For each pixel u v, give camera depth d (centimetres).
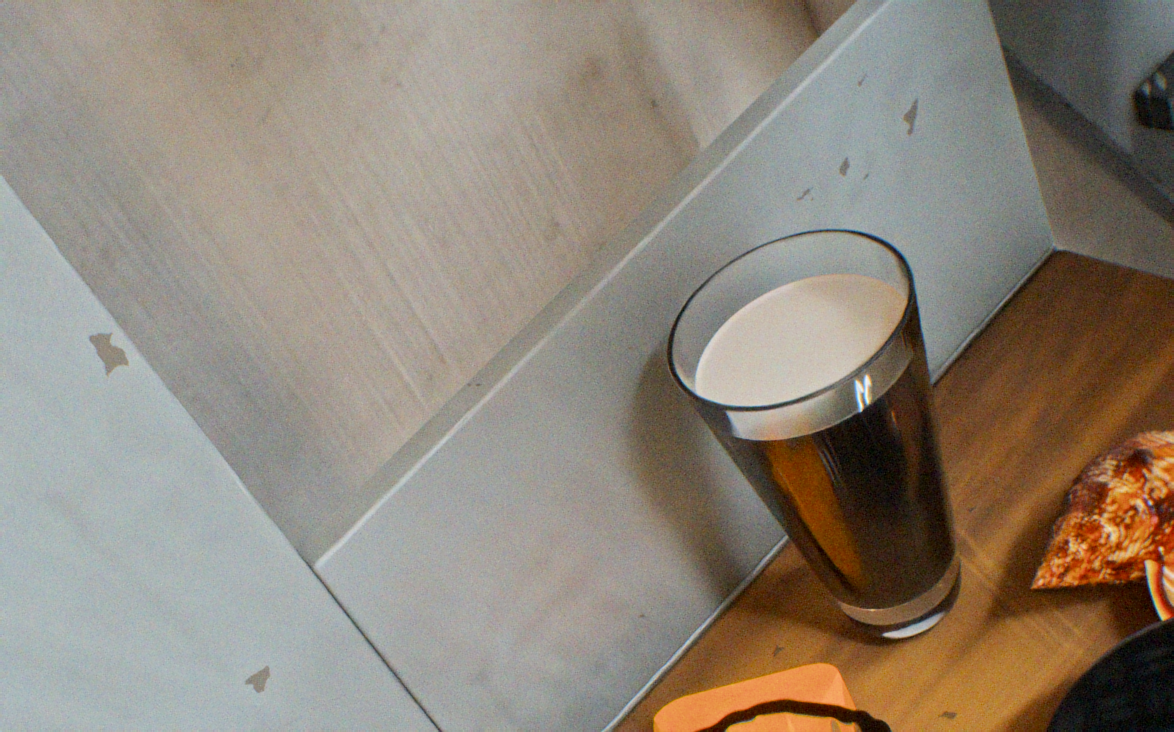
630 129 87.8
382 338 83.6
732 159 56.1
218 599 50.7
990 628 57.6
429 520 54.3
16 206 42.3
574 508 58.0
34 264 43.2
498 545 56.5
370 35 76.7
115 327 45.3
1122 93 98.3
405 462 53.6
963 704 56.1
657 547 61.2
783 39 91.7
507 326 87.9
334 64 76.2
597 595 60.3
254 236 77.2
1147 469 52.3
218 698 52.1
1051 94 95.3
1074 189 112.4
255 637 52.0
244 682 52.4
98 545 47.5
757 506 63.6
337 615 53.6
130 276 74.3
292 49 74.7
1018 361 65.3
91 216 72.1
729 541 63.4
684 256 56.5
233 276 77.3
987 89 62.5
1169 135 102.8
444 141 81.3
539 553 57.8
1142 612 54.9
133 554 48.3
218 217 75.7
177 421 47.5
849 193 60.1
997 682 56.0
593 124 86.2
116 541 47.8
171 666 50.6
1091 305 65.3
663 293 56.6
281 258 78.5
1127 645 49.0
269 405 81.2
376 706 56.1
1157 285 64.2
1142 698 47.6
